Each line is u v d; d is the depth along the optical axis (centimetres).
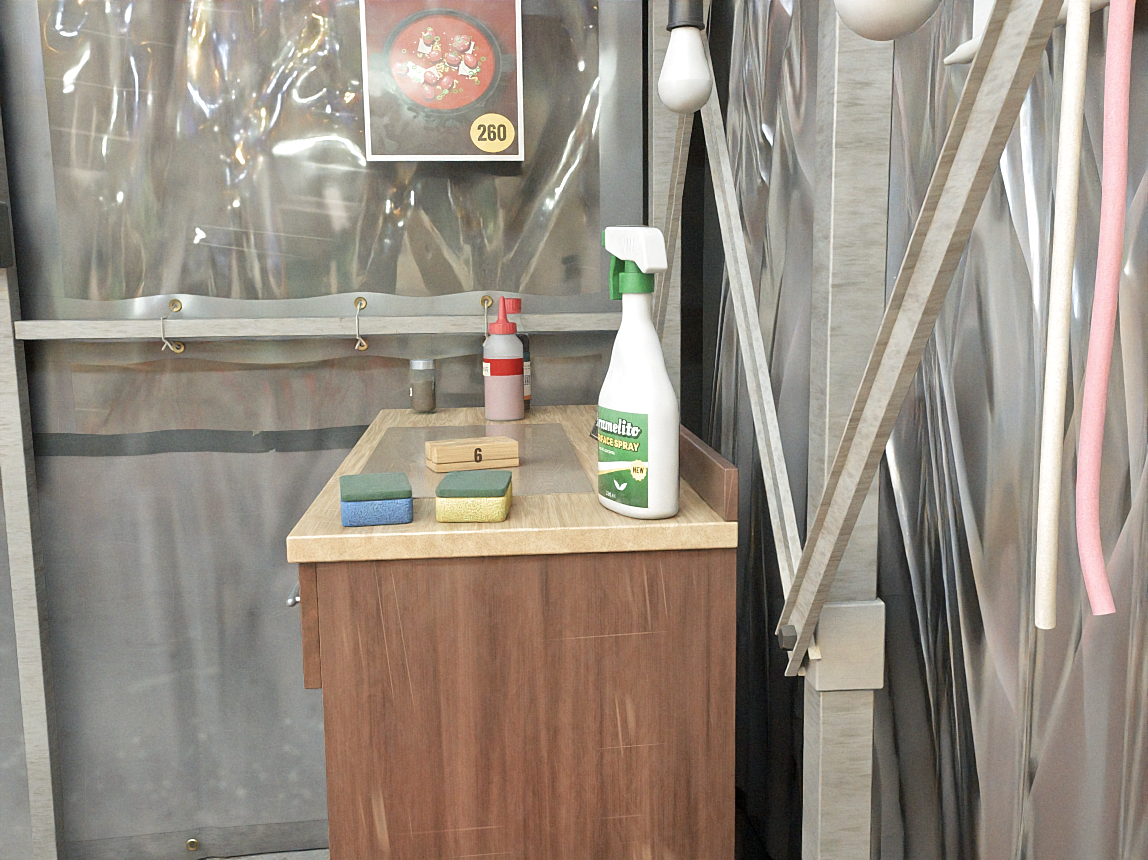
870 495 93.6
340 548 96.3
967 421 147.3
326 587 97.4
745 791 228.9
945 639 156.3
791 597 96.3
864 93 88.5
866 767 97.4
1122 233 42.4
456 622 98.9
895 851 205.4
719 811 103.8
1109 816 116.5
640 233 97.8
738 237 118.8
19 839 198.7
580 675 100.6
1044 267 126.4
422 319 183.9
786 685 286.2
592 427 159.5
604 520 100.3
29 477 183.0
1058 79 122.7
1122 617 112.8
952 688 154.5
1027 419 131.1
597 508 105.4
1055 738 126.9
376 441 148.8
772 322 345.9
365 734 99.7
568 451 137.5
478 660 99.6
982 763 145.9
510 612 99.2
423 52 171.1
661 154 182.2
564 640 100.0
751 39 332.4
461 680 99.7
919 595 362.9
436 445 124.4
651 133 182.8
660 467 99.0
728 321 344.7
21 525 182.9
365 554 96.6
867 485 77.7
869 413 76.9
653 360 99.7
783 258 343.2
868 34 59.8
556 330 186.1
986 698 144.0
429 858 102.0
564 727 101.3
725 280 342.6
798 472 354.0
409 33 170.6
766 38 332.7
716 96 130.1
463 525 99.0
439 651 99.1
